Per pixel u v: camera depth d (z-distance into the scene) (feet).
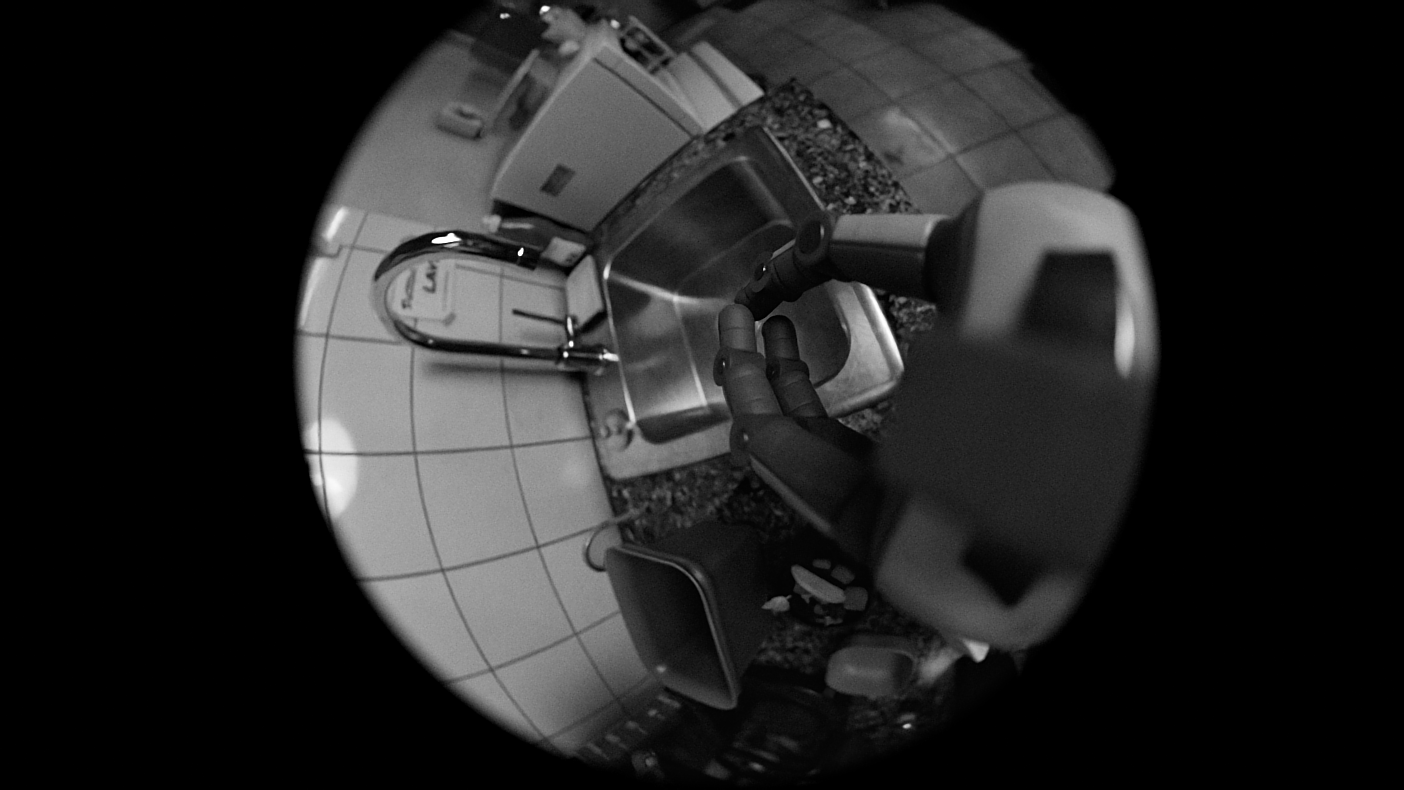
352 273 0.581
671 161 1.427
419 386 0.850
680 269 1.922
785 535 0.971
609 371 1.518
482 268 1.311
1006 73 1.901
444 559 0.641
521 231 1.313
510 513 1.007
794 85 1.055
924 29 2.576
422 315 0.933
